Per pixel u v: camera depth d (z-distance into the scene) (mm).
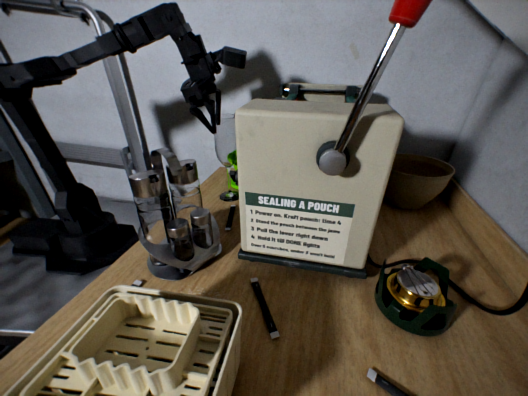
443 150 739
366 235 403
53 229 732
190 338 242
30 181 1140
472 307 419
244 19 698
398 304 378
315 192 384
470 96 669
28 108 572
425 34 631
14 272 672
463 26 613
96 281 448
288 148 359
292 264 457
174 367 218
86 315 283
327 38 675
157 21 474
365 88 282
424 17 618
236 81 777
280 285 443
